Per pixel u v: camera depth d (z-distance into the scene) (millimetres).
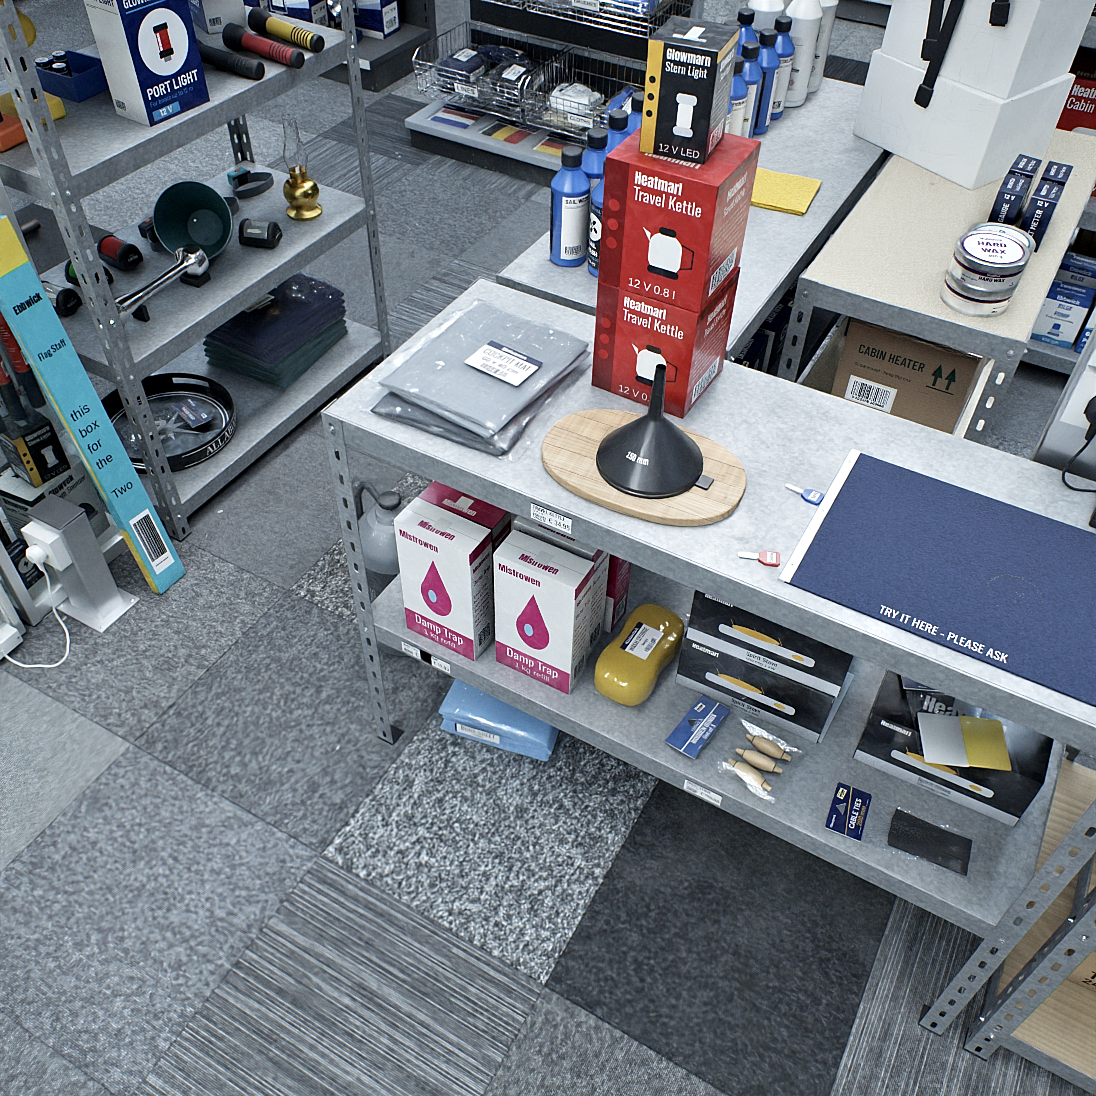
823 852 1607
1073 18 1948
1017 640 1253
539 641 1708
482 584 1707
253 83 2214
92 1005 1779
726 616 1617
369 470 2759
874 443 1515
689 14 3658
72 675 2263
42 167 1867
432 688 2261
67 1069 1708
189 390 2812
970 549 1360
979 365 1866
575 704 1756
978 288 1720
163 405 2763
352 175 3935
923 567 1335
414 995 1801
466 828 2026
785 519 1397
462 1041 1750
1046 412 3007
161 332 2286
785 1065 1737
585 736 1747
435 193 3853
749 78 2082
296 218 2641
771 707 1707
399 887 1938
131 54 1952
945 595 1302
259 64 2207
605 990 1815
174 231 2501
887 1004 1812
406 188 3874
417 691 2254
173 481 2448
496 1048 1744
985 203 2043
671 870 1975
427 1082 1705
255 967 1829
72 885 1928
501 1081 1708
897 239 1937
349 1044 1743
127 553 2523
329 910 1904
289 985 1808
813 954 1870
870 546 1359
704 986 1824
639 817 2053
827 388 2236
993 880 1552
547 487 1431
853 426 1542
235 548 2544
